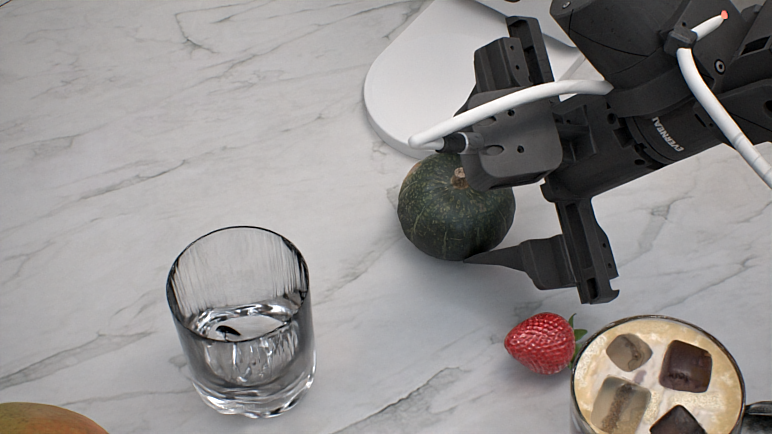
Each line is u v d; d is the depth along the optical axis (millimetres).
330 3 1040
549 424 822
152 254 906
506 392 836
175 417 833
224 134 966
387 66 985
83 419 732
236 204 928
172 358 858
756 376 837
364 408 832
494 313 870
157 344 864
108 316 878
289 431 825
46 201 935
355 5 1037
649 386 649
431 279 887
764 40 678
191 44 1019
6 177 949
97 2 1048
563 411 827
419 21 1009
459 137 720
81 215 927
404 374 845
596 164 779
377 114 956
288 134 964
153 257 904
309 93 986
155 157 955
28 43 1025
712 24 714
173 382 847
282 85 991
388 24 1024
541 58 830
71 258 906
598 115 769
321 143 958
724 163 936
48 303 885
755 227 903
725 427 633
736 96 688
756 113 689
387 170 942
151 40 1023
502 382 840
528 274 809
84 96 991
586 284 808
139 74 1002
